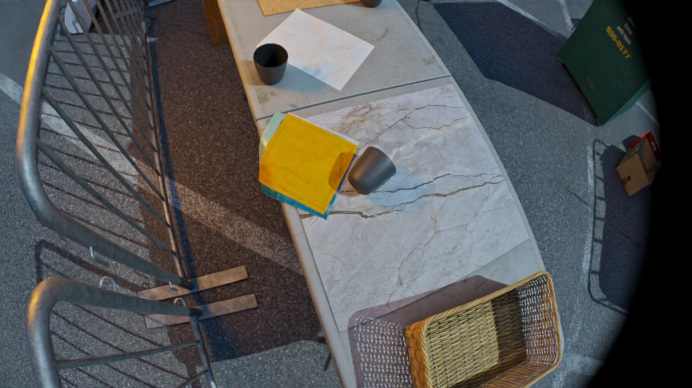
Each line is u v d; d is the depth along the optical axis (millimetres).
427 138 827
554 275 1324
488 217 731
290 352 1245
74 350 1190
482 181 774
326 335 635
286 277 1388
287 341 1267
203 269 1398
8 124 1737
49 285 373
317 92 887
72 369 1144
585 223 1440
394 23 1020
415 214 740
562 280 1306
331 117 851
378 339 622
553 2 2476
